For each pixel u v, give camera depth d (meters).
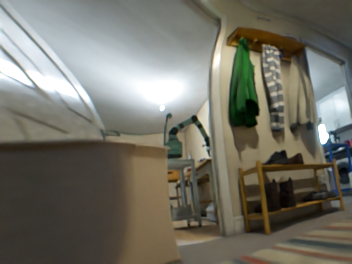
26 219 0.614
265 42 1.841
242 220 1.420
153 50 2.255
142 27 2.072
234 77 1.450
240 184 1.432
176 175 3.704
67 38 2.391
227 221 1.354
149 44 2.201
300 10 2.078
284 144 1.832
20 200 0.620
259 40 1.786
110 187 0.567
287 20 2.218
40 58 1.436
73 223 0.587
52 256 0.588
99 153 0.576
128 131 4.270
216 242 1.191
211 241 1.239
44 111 1.147
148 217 0.617
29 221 0.612
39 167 0.614
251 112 1.519
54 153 0.606
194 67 2.860
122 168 0.572
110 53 2.404
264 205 1.227
